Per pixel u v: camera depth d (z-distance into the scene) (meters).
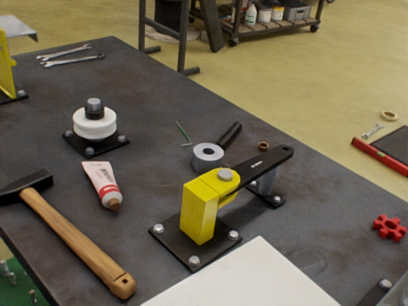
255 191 0.810
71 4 4.386
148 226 0.717
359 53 4.048
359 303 0.623
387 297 0.539
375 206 0.819
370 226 0.771
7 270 1.419
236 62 3.584
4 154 0.836
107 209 0.741
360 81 3.516
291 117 2.909
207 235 0.682
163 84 1.149
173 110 1.041
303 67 3.638
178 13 3.807
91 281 0.617
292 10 4.106
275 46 3.980
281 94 3.179
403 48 4.288
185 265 0.653
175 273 0.644
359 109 3.105
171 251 0.670
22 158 0.832
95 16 4.163
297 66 3.643
